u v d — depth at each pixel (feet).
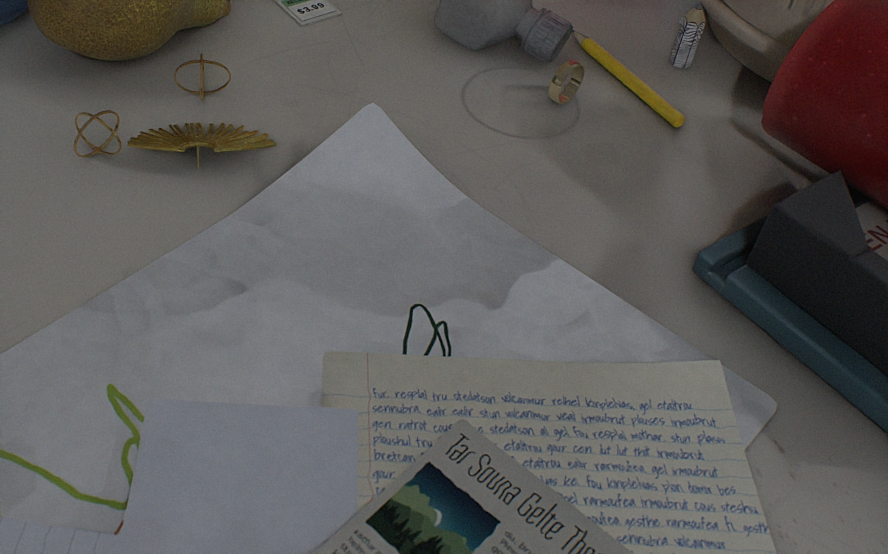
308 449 1.130
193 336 1.246
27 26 1.739
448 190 1.467
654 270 1.380
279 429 1.149
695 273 1.363
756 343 1.292
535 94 1.671
